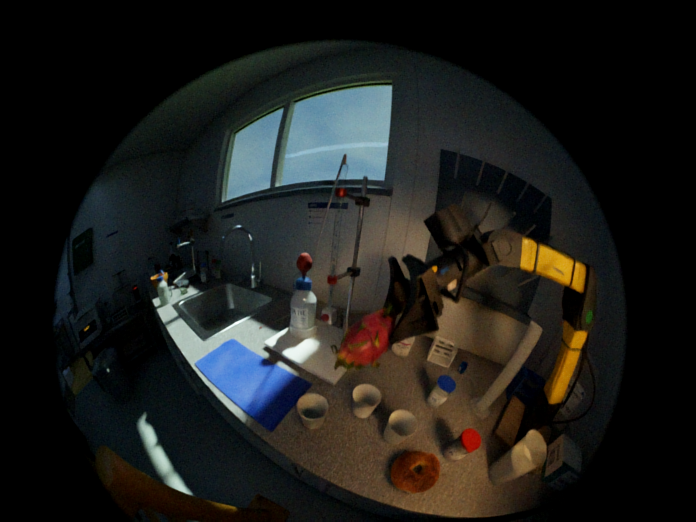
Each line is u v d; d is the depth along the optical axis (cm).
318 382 44.2
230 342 51.9
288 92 33.9
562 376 15.5
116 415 53.5
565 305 15.0
